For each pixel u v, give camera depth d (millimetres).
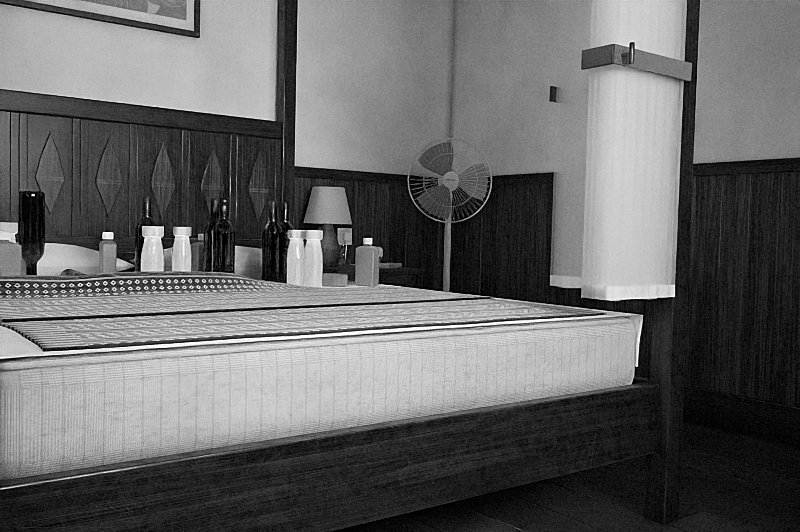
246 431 1378
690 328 3154
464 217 4232
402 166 4144
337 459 1439
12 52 3008
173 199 3338
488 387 1722
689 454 2687
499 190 4017
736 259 2993
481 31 4123
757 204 2925
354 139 3956
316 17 3791
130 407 1254
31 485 1127
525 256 3874
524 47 3877
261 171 3566
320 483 1420
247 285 2353
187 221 3372
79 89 3160
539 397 1830
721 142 3044
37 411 1171
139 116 3219
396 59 4086
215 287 2268
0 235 2084
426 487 1569
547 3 3754
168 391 1290
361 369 1518
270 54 3655
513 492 2243
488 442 1666
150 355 1276
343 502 1452
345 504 1455
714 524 2030
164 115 3280
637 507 2143
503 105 3996
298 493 1393
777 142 2868
